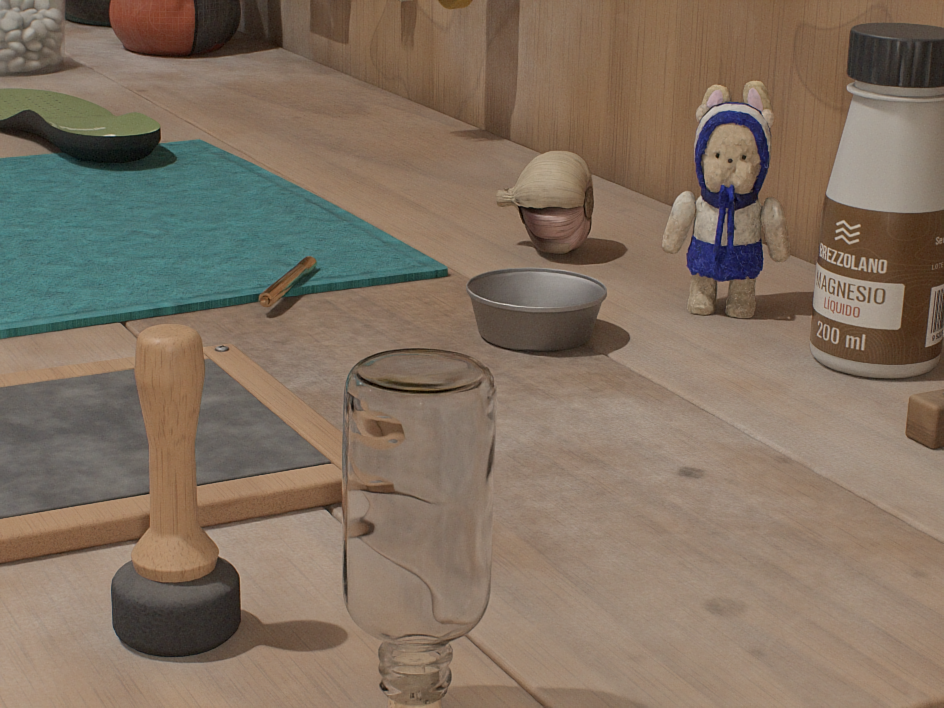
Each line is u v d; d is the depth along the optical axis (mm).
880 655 546
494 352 806
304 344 810
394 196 1071
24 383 725
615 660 539
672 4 1043
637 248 976
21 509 607
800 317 866
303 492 634
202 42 1501
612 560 605
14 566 589
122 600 532
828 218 779
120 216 996
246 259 921
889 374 780
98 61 1477
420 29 1329
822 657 544
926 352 782
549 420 727
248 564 595
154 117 1271
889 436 720
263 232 971
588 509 645
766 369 793
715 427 725
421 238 984
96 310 835
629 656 542
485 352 805
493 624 559
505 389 761
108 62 1474
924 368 785
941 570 604
